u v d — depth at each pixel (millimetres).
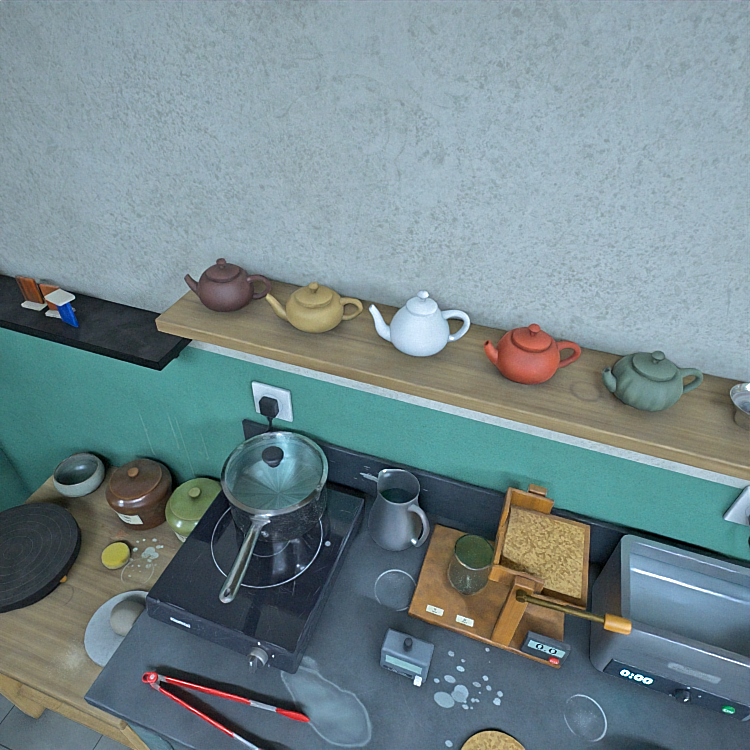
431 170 693
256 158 767
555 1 544
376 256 801
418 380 710
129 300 1053
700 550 949
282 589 931
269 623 886
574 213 667
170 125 780
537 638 869
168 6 676
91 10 713
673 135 581
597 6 535
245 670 890
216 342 784
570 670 904
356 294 858
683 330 713
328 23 627
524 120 621
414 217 742
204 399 1175
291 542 1001
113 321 1016
